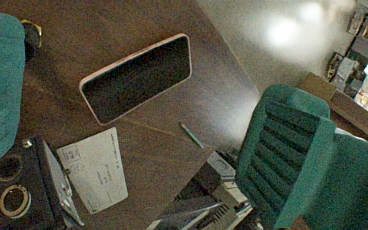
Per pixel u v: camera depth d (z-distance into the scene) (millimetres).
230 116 545
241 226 2131
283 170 59
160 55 270
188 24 281
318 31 2812
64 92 220
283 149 61
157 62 274
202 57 342
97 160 315
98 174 335
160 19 248
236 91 487
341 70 4290
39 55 176
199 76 367
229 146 2950
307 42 2729
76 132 264
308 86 3657
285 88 76
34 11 148
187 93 373
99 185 354
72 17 178
